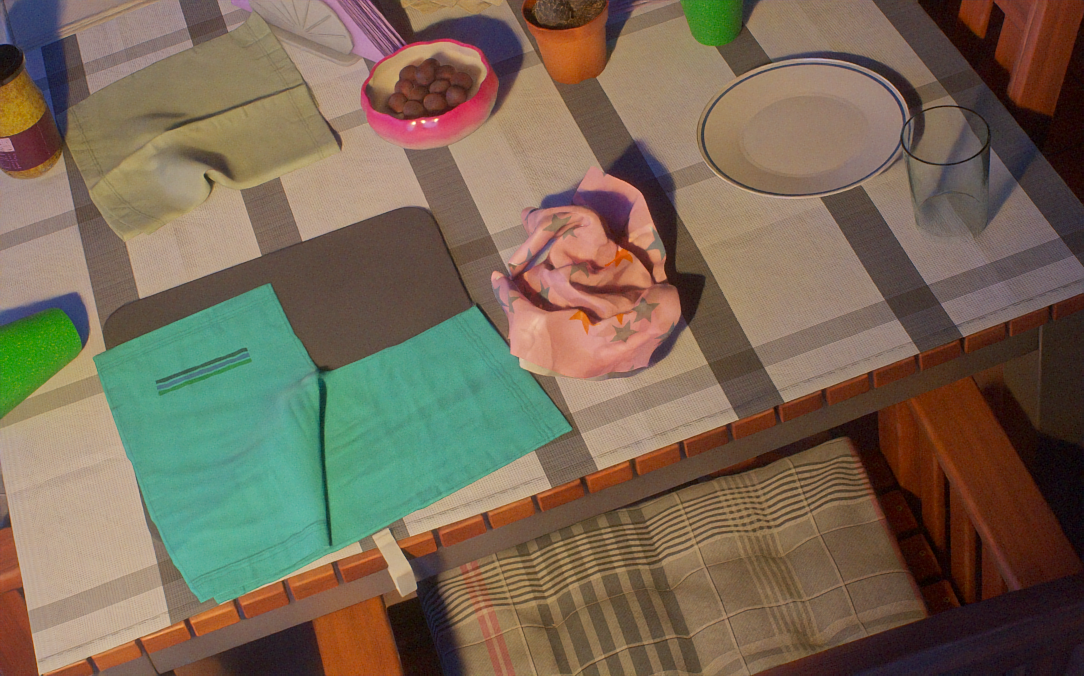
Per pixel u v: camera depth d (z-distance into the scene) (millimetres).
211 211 1843
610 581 1824
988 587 1741
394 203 1806
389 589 1592
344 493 1559
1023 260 1621
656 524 1868
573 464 1548
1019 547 1596
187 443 1625
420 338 1667
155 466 1613
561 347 1614
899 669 1249
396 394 1624
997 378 2571
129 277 1796
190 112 1956
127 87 2006
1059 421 1734
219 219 1833
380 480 1563
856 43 1860
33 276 1820
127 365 1704
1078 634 1302
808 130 1772
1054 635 1289
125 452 1639
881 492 1943
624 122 1833
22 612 1827
